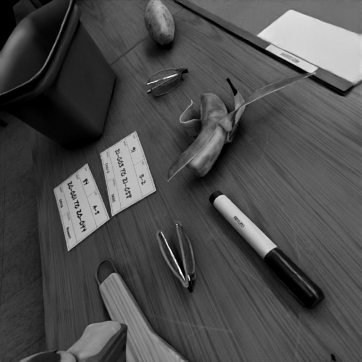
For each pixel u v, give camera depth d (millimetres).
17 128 2509
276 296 242
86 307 321
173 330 266
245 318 244
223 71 423
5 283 1571
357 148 276
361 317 213
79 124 441
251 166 318
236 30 451
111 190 400
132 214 360
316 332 219
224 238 288
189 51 489
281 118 333
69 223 404
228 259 276
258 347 230
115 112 498
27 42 494
